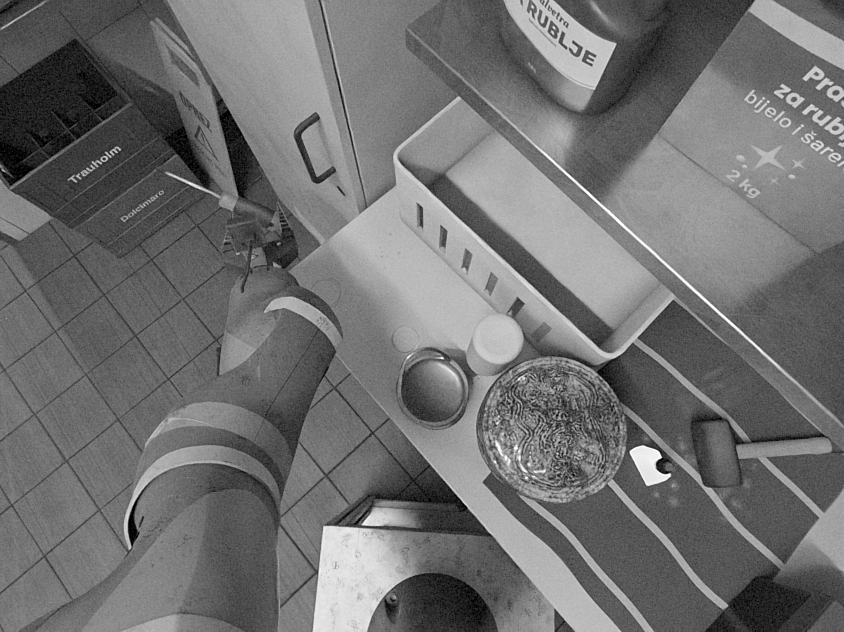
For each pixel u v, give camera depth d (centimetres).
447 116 81.4
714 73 45.1
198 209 196.6
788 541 81.5
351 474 170.4
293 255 79.7
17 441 173.6
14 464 171.6
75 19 149.8
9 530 166.1
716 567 80.6
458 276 93.8
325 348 61.0
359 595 95.1
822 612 64.5
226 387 51.0
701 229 51.8
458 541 97.5
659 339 90.4
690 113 49.9
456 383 85.6
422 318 91.7
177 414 48.6
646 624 78.5
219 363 67.8
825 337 48.7
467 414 87.1
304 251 191.9
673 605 79.1
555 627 158.0
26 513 167.4
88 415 175.9
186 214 196.2
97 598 32.0
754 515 82.6
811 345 48.5
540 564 80.9
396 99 78.6
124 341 182.8
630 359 89.4
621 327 86.2
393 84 75.1
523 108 55.7
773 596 73.1
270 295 66.8
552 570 80.6
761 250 51.2
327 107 70.3
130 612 30.2
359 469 170.9
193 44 115.1
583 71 49.6
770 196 50.1
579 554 81.1
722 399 87.6
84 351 181.9
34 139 159.7
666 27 58.5
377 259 94.8
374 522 152.3
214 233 194.0
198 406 48.7
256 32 72.4
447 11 59.3
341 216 116.2
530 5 49.4
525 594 95.0
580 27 46.0
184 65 186.3
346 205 104.0
